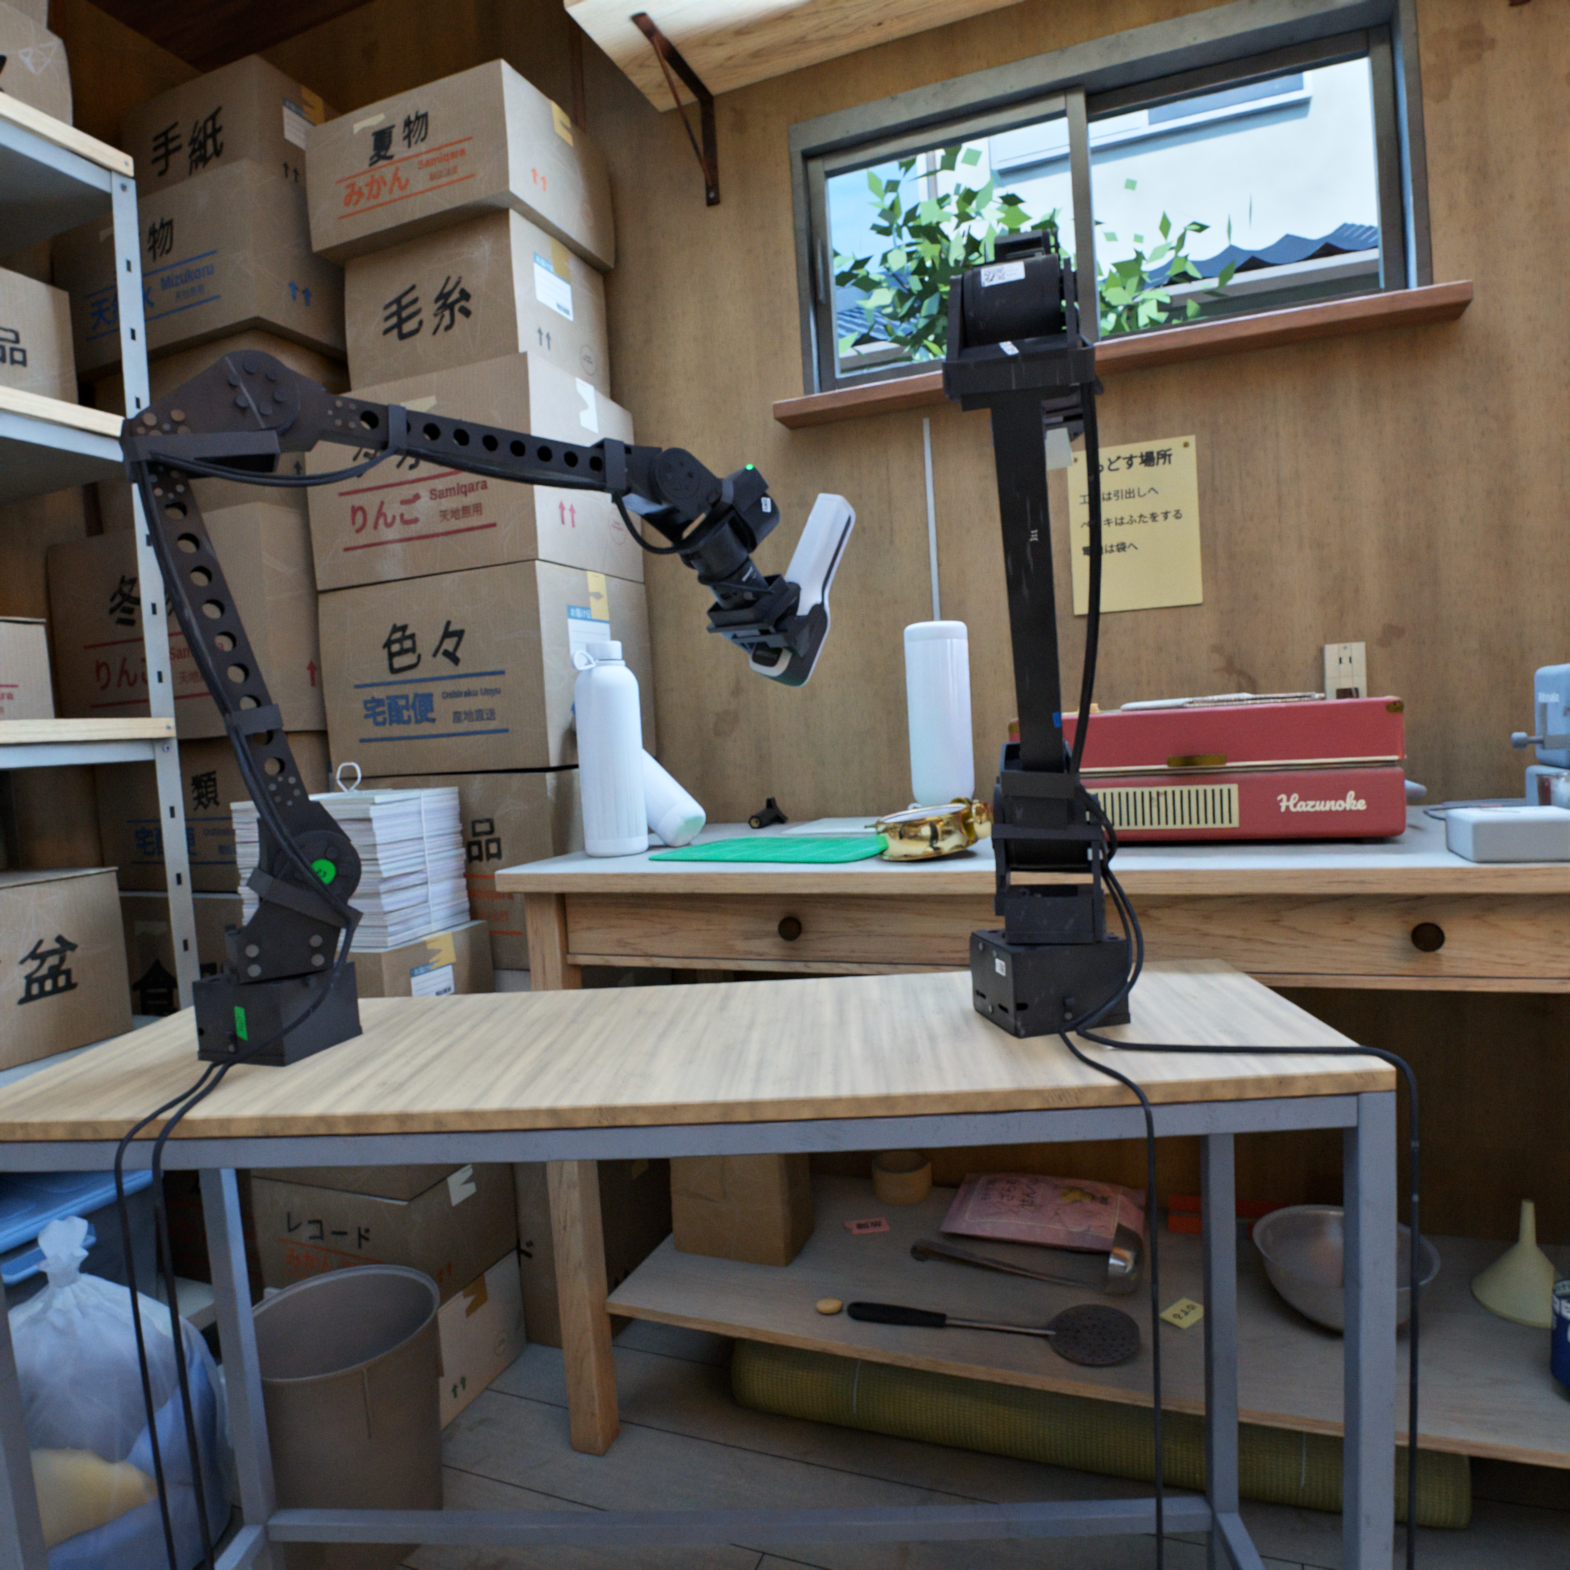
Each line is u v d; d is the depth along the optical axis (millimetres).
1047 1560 1081
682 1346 1524
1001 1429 1211
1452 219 1286
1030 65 1459
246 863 1391
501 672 1468
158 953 1688
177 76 1987
